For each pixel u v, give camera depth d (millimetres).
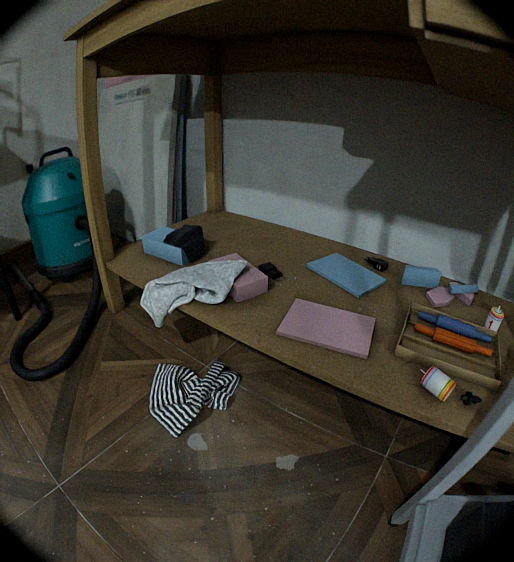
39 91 1036
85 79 584
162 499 462
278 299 711
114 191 1377
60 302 977
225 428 617
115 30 453
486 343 555
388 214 883
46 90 1066
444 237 801
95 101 638
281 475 522
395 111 731
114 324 896
